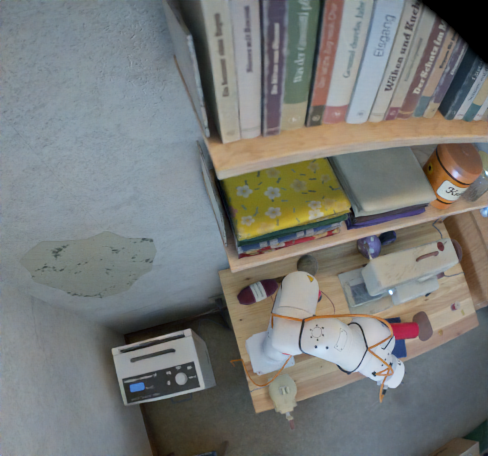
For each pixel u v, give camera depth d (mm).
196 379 1293
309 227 517
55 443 886
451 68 201
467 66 195
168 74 394
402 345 1045
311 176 512
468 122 286
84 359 1297
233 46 197
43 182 540
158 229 847
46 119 404
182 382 1279
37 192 560
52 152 477
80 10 248
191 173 652
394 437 1620
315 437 1696
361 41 188
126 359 1345
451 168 448
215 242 1016
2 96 326
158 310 1597
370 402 1695
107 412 1353
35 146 448
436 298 1063
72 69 335
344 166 535
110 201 670
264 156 300
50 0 216
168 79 404
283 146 300
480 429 1444
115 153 533
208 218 858
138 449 1556
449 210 563
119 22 285
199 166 636
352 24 169
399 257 848
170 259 1054
